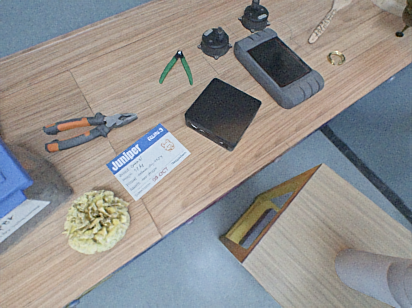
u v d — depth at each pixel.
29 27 0.377
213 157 0.398
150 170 0.382
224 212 1.226
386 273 0.343
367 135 1.172
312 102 0.456
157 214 0.355
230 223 1.203
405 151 1.041
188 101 0.446
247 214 1.092
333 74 0.489
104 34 0.449
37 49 0.399
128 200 0.362
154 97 0.447
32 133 0.405
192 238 1.166
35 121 0.415
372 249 0.486
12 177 0.242
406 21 0.498
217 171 0.388
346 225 0.504
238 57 0.481
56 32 0.408
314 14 0.570
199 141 0.410
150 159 0.391
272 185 1.298
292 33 0.538
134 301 1.044
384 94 0.981
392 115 1.001
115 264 0.324
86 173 0.378
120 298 1.047
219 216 1.216
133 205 0.359
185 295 1.061
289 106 0.427
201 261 1.123
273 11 0.569
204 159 0.396
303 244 0.485
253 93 0.460
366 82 0.483
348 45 0.528
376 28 0.556
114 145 0.401
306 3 0.587
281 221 0.503
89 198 0.308
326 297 0.446
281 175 1.325
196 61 0.490
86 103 0.436
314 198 0.527
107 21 0.433
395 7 0.567
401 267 0.327
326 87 0.473
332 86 0.475
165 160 0.391
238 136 0.372
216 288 1.078
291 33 0.538
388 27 0.559
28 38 0.389
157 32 0.523
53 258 0.324
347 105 0.456
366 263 0.390
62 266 0.321
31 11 0.360
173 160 0.391
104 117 0.405
